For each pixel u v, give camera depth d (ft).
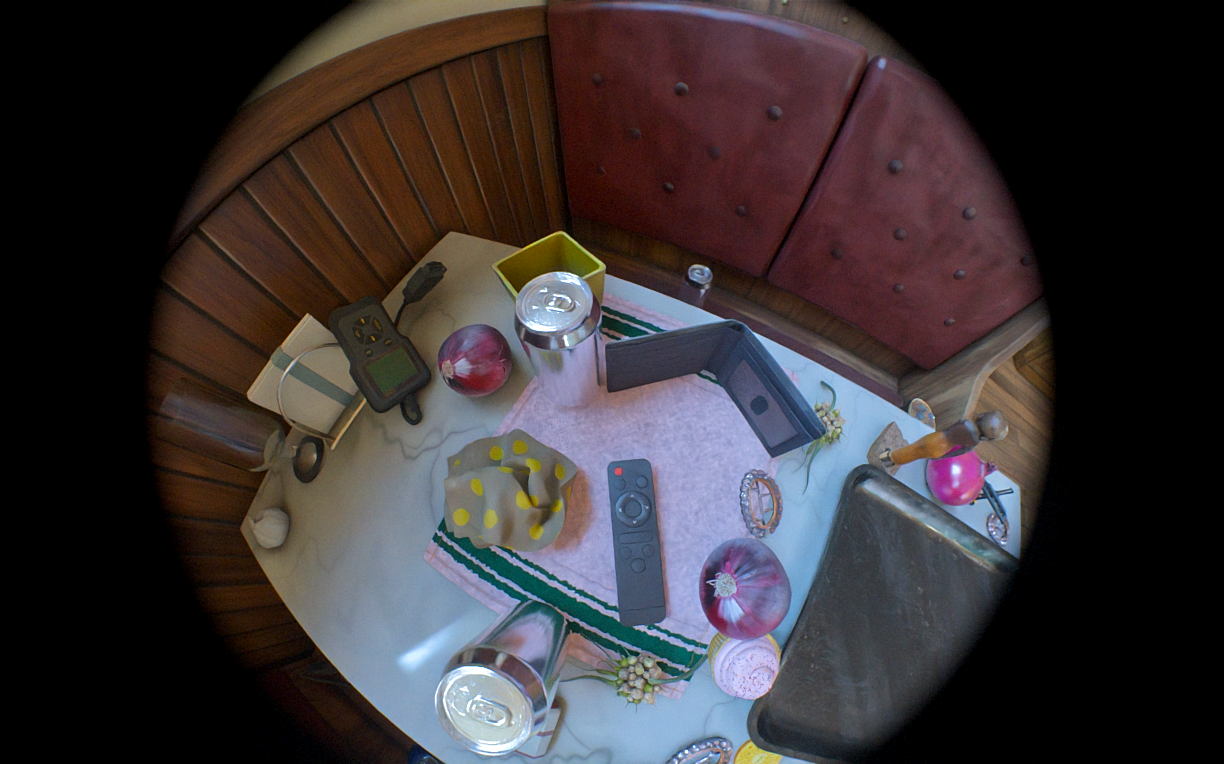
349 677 0.594
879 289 1.483
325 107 0.589
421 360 1.020
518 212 2.017
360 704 1.150
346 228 0.971
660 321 1.140
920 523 0.735
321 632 0.652
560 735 0.565
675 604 0.734
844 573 0.716
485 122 1.317
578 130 1.620
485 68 1.078
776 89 0.937
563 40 1.091
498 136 1.455
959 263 0.996
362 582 0.750
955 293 1.126
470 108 1.174
